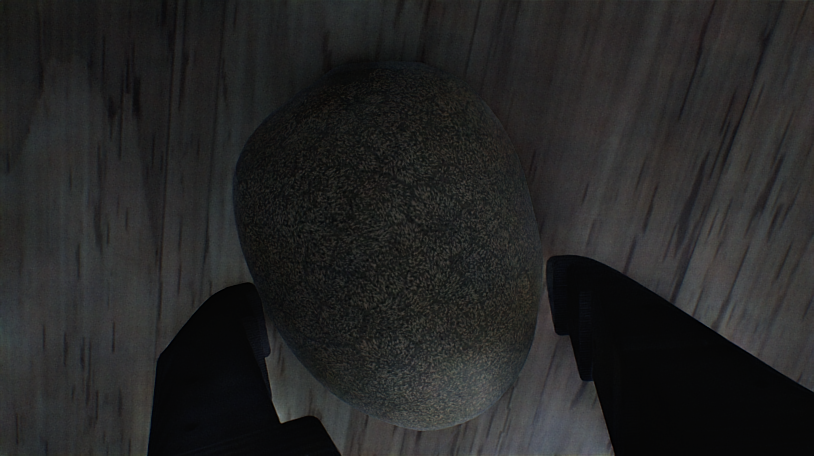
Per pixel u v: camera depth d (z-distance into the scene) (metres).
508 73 0.129
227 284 0.148
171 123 0.136
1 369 0.158
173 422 0.087
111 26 0.130
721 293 0.143
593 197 0.137
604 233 0.140
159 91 0.134
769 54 0.126
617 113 0.131
